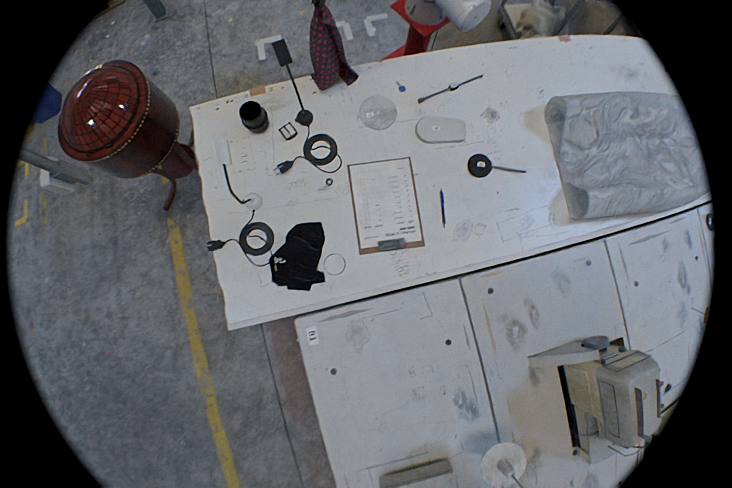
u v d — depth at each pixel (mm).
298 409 1725
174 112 1204
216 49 1951
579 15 2017
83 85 909
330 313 1009
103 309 1770
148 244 1814
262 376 1742
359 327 1005
